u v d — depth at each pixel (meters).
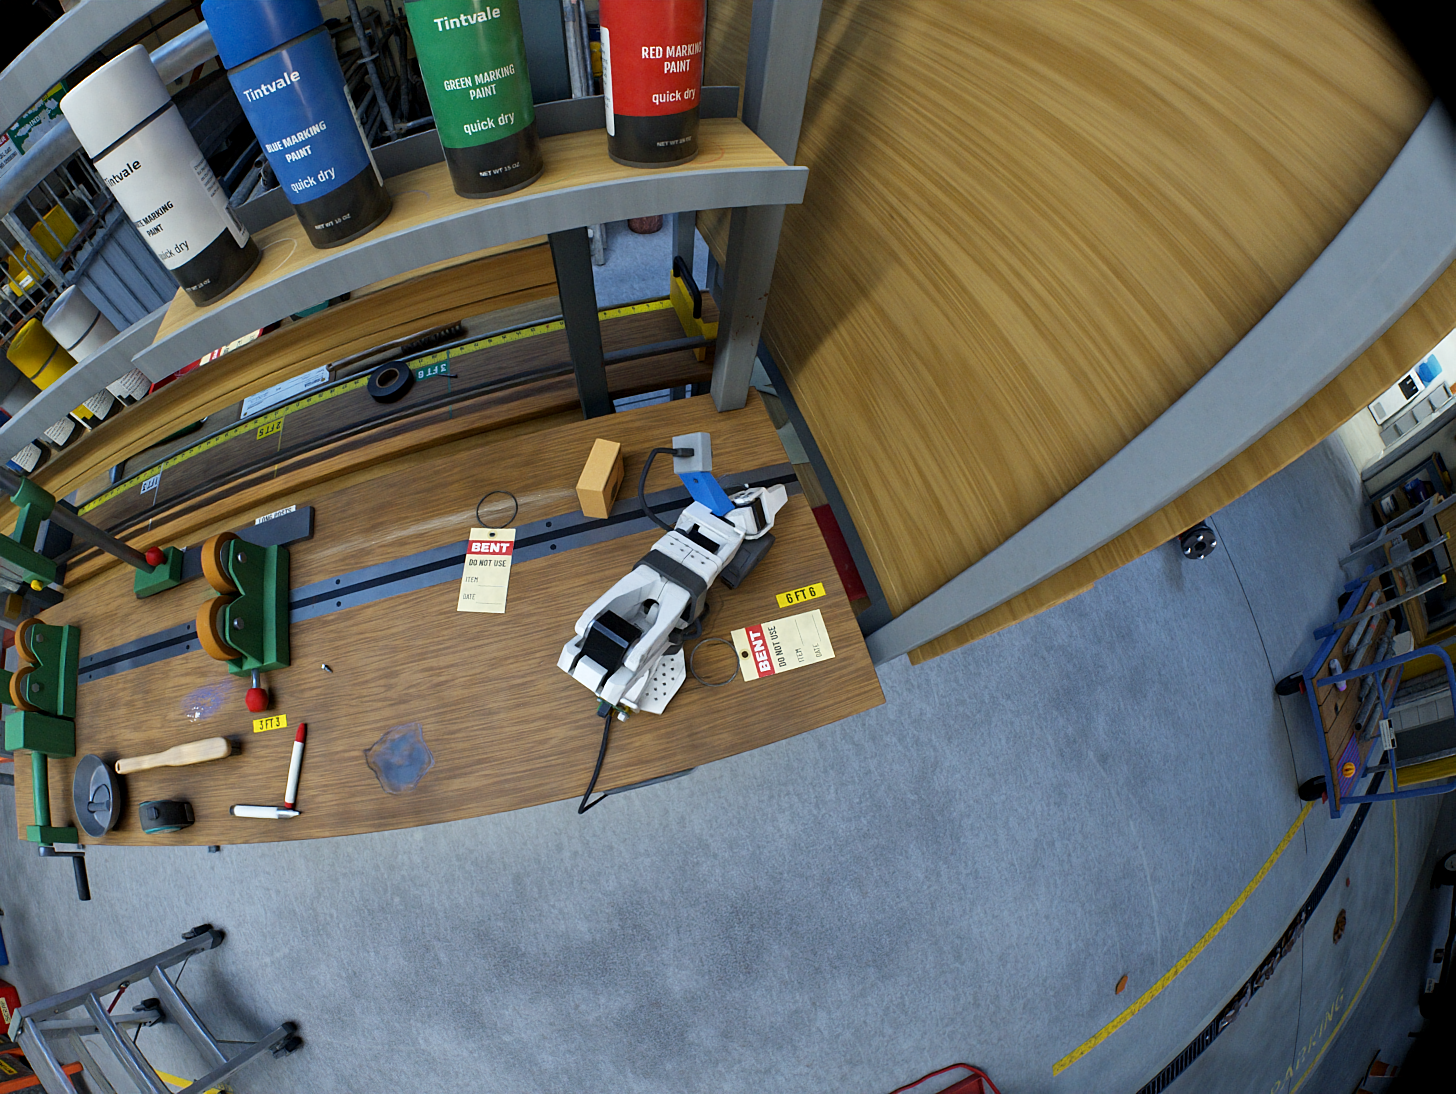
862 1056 0.973
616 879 1.200
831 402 0.663
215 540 0.490
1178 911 1.029
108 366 0.302
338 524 0.633
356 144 0.224
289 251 0.277
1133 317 0.216
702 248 2.128
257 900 1.089
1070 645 1.438
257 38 0.124
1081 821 1.212
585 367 0.635
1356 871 0.831
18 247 0.770
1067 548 0.290
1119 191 0.184
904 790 1.285
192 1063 0.762
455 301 0.480
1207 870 1.071
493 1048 0.982
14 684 0.388
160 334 0.253
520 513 0.639
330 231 0.259
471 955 1.096
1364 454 2.060
